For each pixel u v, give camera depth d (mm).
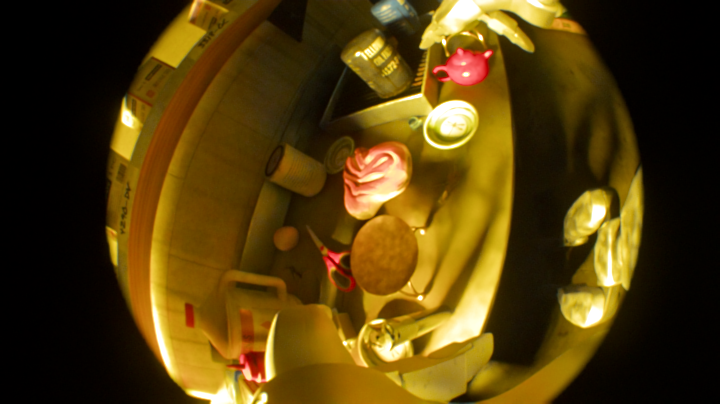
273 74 528
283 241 460
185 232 380
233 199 489
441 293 258
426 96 336
